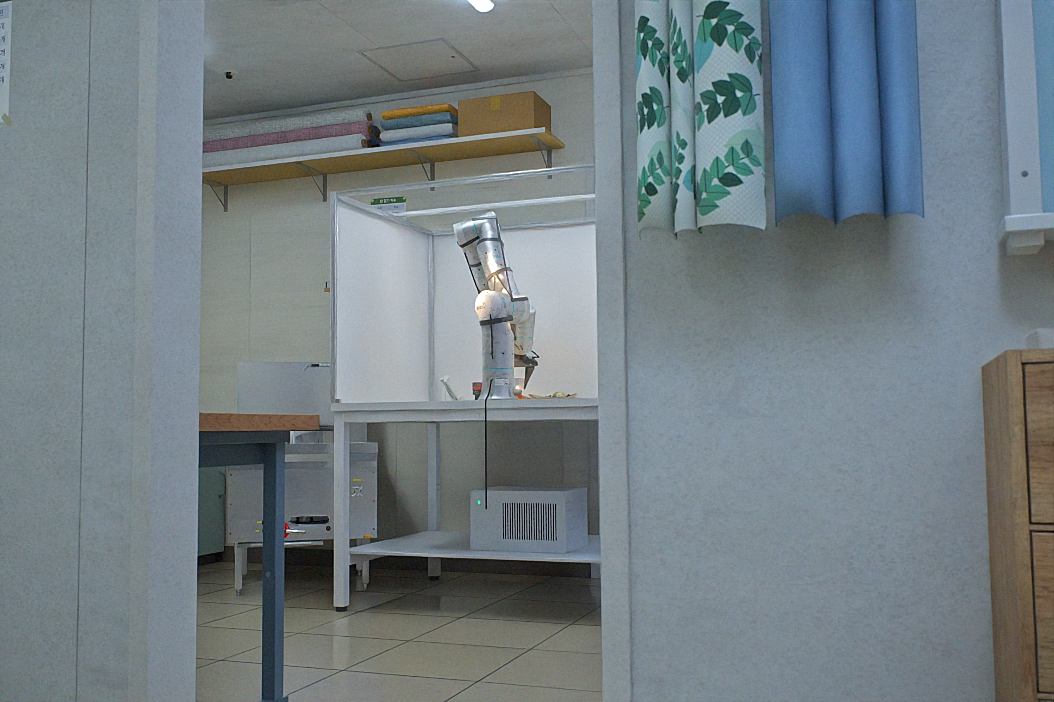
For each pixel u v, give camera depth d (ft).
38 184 6.870
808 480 5.000
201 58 6.959
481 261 13.241
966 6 4.886
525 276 15.689
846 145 4.618
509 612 12.907
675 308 5.287
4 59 7.049
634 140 5.423
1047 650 3.549
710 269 5.236
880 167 4.678
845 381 4.969
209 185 18.827
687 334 5.256
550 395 14.958
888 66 4.626
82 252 6.698
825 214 4.673
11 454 6.799
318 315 17.830
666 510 5.236
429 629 11.866
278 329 18.099
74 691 6.489
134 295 6.525
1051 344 3.730
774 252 5.128
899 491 4.851
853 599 4.892
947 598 4.748
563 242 15.505
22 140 6.946
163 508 6.442
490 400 12.493
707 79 4.837
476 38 15.070
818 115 4.691
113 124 6.676
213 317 18.605
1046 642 3.551
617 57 5.445
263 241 18.331
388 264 14.945
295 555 17.665
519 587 14.928
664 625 5.201
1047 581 3.563
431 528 15.775
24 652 6.652
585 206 16.197
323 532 14.479
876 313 4.939
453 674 9.677
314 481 14.503
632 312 5.366
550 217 16.429
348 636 11.519
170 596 6.475
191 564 6.677
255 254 18.373
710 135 4.812
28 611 6.662
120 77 6.681
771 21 4.858
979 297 4.783
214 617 12.779
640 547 5.271
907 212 4.531
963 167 4.844
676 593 5.190
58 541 6.612
